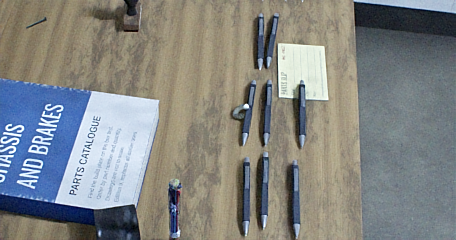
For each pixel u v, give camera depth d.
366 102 2.335
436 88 2.389
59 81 1.288
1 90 1.212
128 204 1.085
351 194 1.167
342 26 1.412
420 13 2.488
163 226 1.114
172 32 1.378
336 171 1.194
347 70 1.338
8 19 1.382
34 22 1.379
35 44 1.343
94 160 1.132
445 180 2.155
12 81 1.226
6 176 1.105
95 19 1.391
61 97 1.209
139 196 1.145
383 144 2.231
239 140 1.225
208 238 1.105
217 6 1.430
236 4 1.436
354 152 1.220
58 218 1.108
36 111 1.188
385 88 2.377
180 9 1.419
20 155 1.131
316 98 1.288
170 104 1.267
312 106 1.279
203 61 1.335
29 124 1.170
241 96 1.286
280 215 1.136
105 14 1.401
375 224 2.049
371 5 2.484
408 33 2.548
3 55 1.322
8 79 1.286
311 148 1.221
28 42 1.345
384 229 2.040
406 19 2.512
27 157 1.129
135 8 1.369
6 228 1.097
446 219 2.069
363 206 2.085
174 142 1.216
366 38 2.520
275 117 1.260
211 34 1.380
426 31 2.542
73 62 1.319
